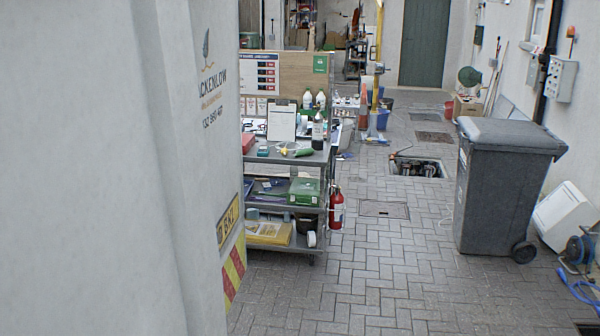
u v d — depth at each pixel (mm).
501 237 3302
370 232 3765
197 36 1396
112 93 663
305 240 3316
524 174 3048
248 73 3222
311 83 3189
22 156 484
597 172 3404
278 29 9303
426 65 9224
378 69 5731
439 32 8928
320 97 3145
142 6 802
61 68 551
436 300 2923
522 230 3248
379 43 5641
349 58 9651
